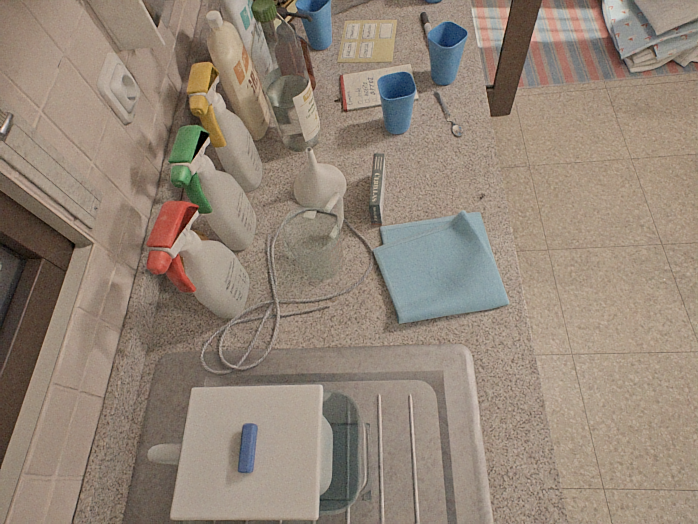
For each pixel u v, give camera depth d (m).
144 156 0.783
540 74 2.100
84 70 0.638
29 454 0.518
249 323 0.723
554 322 1.573
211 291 0.637
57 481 0.555
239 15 0.820
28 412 0.540
